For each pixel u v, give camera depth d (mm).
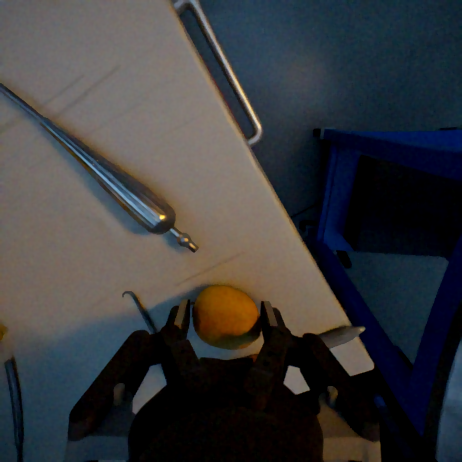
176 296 241
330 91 926
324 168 1021
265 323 203
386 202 730
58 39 174
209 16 868
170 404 129
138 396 290
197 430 92
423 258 1137
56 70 180
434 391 385
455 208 728
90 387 137
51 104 187
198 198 206
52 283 242
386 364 479
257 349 259
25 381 284
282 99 941
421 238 763
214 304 202
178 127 188
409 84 913
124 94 182
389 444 537
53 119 191
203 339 208
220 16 867
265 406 128
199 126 187
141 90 181
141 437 116
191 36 889
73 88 183
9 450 312
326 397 141
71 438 124
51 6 169
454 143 766
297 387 274
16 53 179
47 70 180
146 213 186
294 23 865
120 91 182
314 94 931
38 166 203
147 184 204
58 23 171
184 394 131
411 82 911
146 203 186
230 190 203
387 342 519
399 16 857
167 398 132
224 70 281
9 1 171
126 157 198
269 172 1035
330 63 897
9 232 225
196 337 258
